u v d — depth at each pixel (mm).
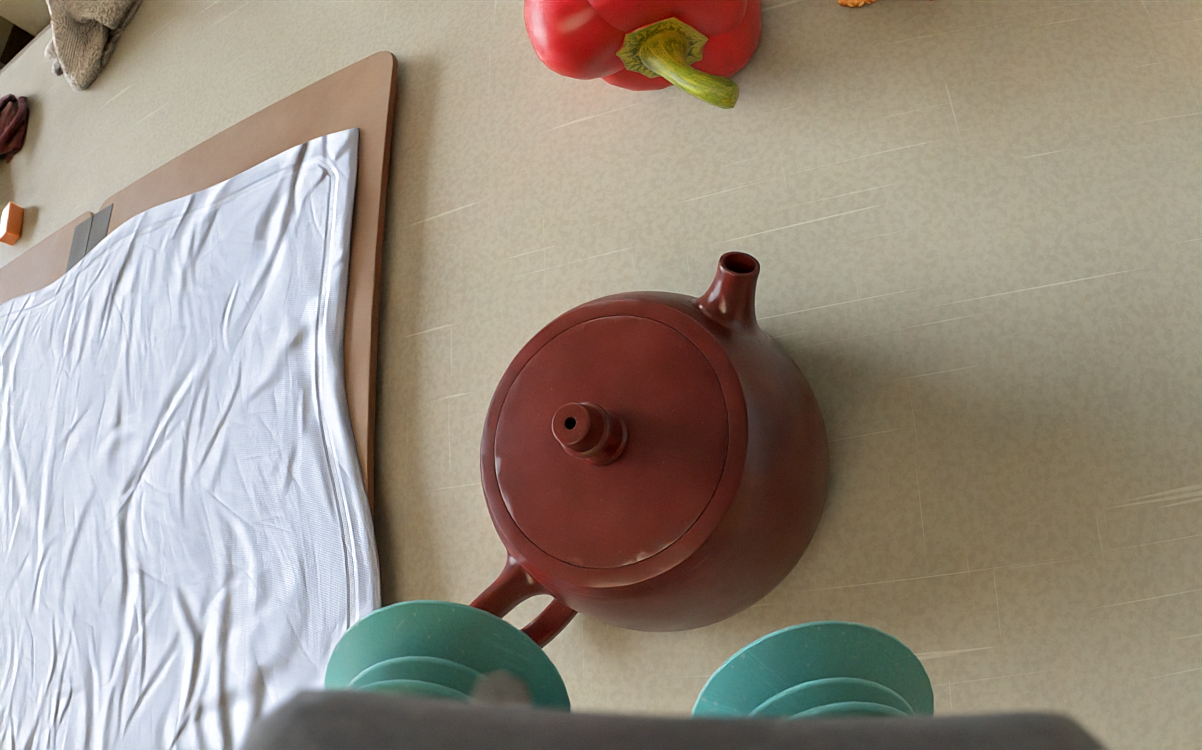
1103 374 202
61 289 427
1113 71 217
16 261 477
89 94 510
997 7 238
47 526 377
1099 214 211
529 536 201
